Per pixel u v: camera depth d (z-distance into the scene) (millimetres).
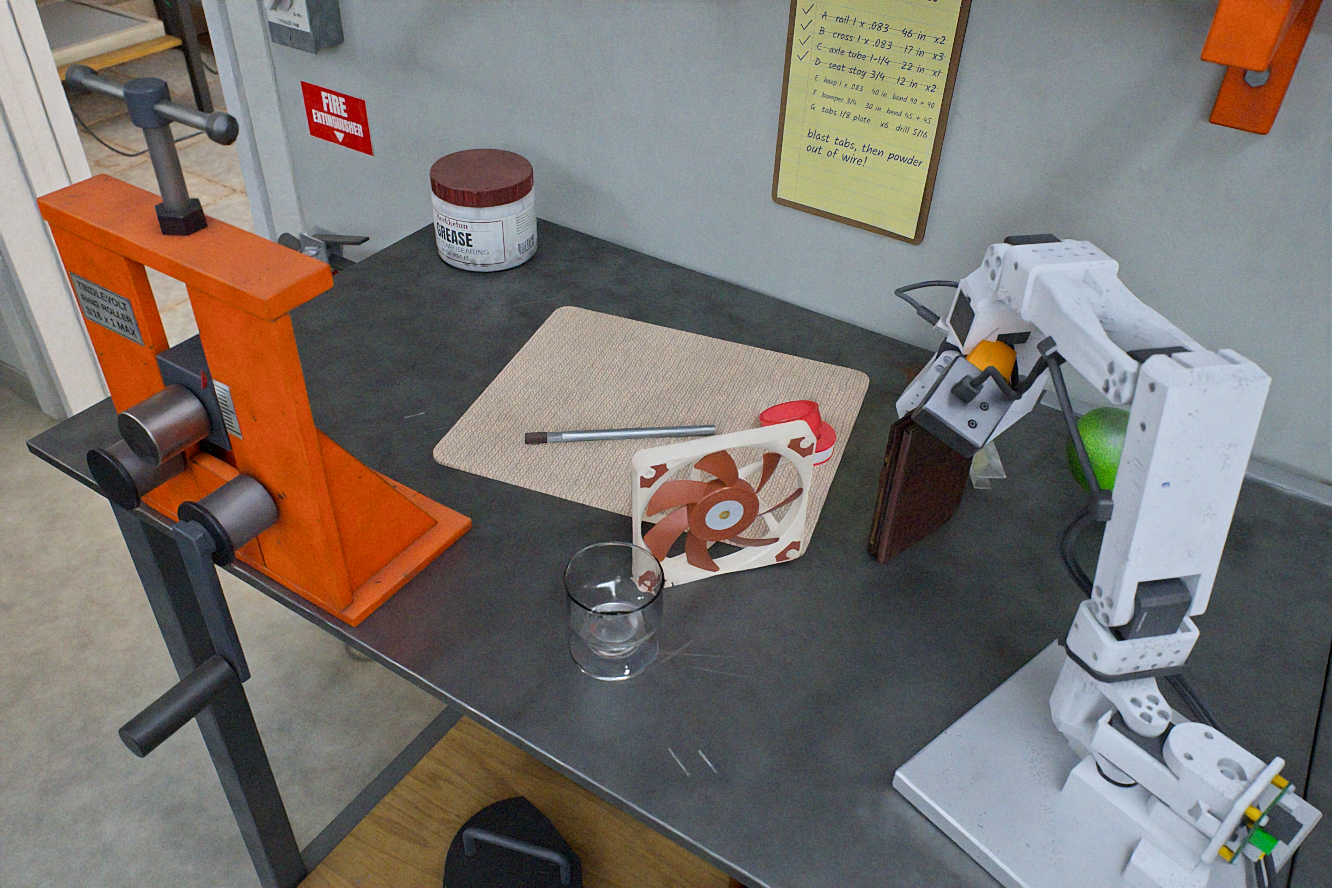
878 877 571
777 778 618
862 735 643
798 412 879
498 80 1128
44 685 1752
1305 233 778
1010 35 820
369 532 700
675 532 704
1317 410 839
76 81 576
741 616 716
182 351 652
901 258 973
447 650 686
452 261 1072
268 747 1671
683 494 685
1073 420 547
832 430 852
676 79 1006
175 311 2671
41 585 1927
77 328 2200
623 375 930
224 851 1531
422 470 826
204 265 569
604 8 1009
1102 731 562
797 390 920
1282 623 726
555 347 961
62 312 2159
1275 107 720
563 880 1216
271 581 729
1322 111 733
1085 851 570
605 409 890
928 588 742
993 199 895
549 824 1281
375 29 1188
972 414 606
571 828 1335
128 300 631
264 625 1868
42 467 2184
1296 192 768
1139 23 767
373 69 1222
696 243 1095
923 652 696
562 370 933
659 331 988
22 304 2141
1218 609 735
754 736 640
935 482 745
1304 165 756
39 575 1946
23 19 1892
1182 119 784
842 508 806
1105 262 584
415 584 731
